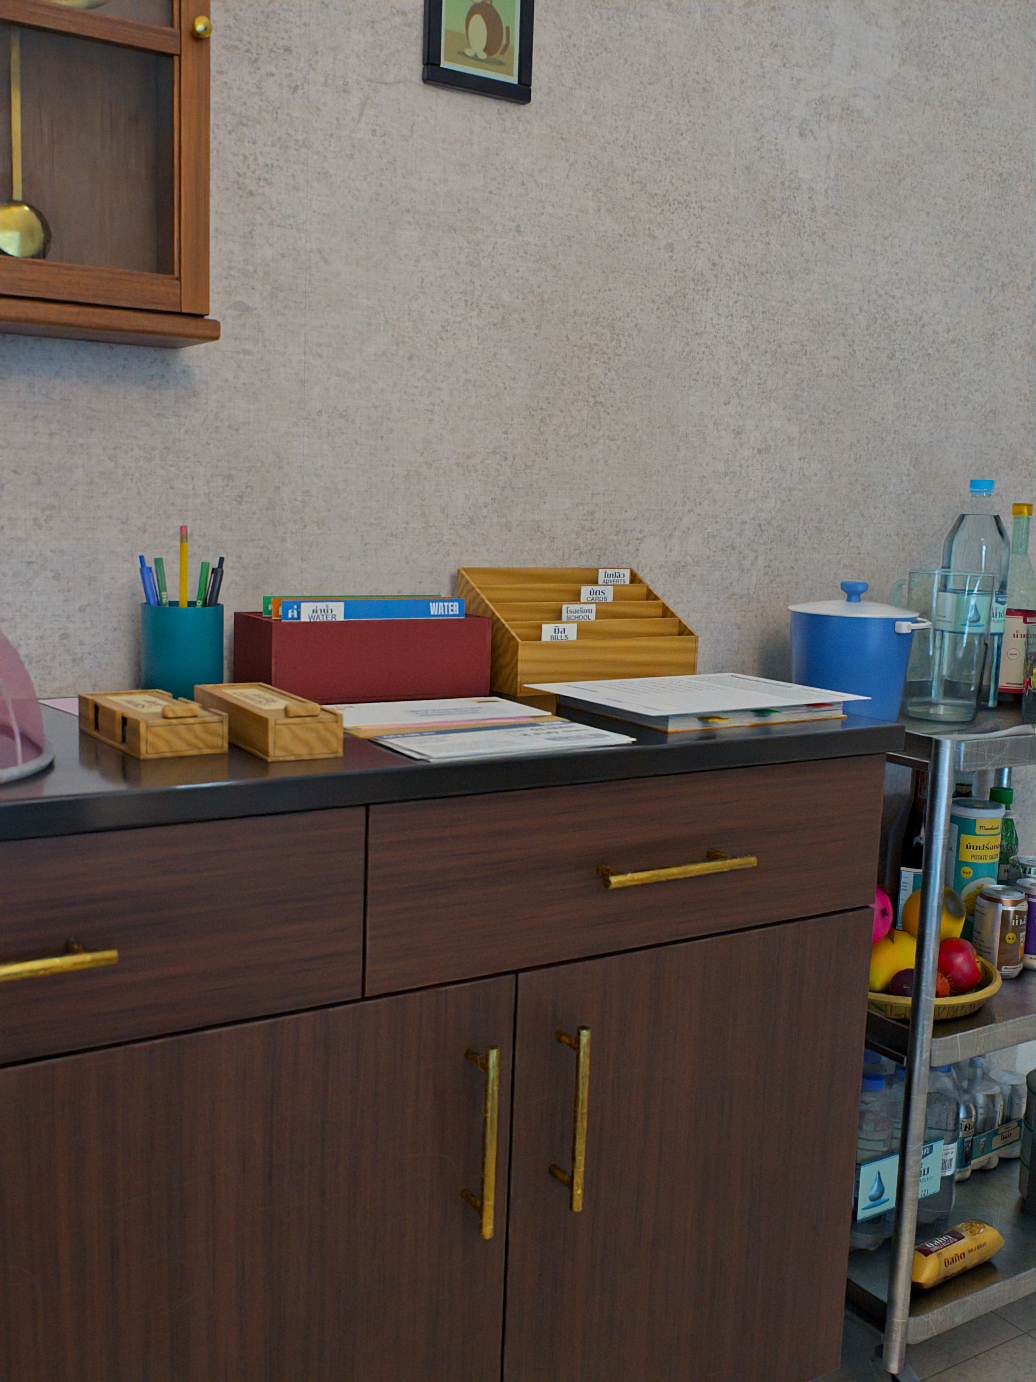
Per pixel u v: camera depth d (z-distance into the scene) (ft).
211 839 3.364
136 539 4.604
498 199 5.154
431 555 5.215
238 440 4.745
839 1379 5.578
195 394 4.642
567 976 4.021
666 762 4.057
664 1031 4.258
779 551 6.164
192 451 4.664
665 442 5.735
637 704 4.360
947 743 4.833
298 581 4.939
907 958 5.705
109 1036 3.295
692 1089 4.358
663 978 4.225
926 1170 5.953
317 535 4.953
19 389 4.338
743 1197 4.553
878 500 6.454
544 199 5.260
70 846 3.180
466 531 5.283
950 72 6.312
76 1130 3.284
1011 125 6.577
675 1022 4.277
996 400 6.796
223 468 4.731
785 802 4.399
